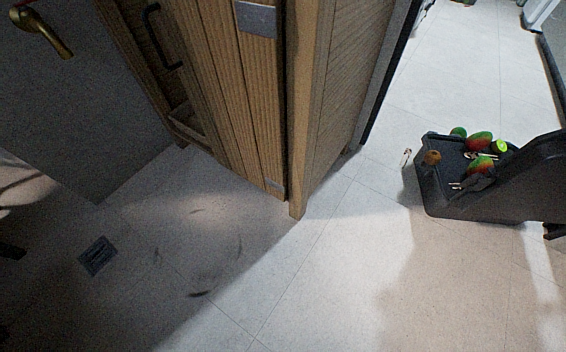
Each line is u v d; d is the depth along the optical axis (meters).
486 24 1.919
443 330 0.530
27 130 0.477
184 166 0.839
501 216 0.546
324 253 0.655
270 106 0.342
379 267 0.630
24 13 0.350
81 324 0.520
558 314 0.539
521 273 0.609
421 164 0.750
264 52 0.268
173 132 0.798
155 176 0.810
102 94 0.591
